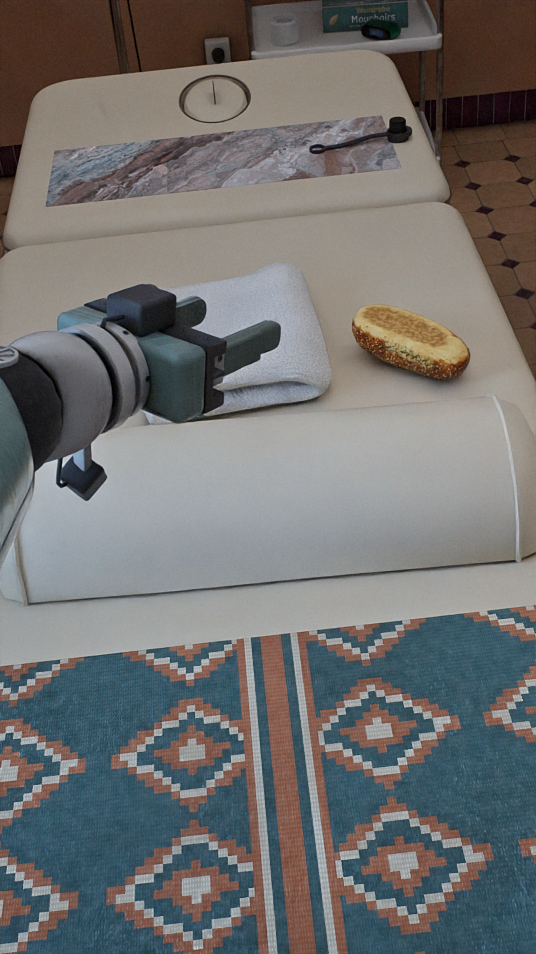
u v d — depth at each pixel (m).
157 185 1.821
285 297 1.420
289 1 3.342
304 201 1.750
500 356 1.390
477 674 1.018
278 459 1.112
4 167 3.585
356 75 2.110
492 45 3.470
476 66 3.506
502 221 3.141
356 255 1.604
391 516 1.097
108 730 1.002
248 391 1.329
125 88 2.149
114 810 0.939
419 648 1.045
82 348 0.693
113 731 1.001
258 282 1.460
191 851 0.905
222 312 1.437
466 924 0.841
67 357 0.683
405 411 1.153
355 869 0.882
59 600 1.122
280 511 1.097
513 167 3.385
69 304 1.563
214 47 3.366
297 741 0.978
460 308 1.479
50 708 1.026
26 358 0.673
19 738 1.003
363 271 1.569
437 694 1.004
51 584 1.113
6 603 1.133
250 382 1.308
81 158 1.922
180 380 0.723
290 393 1.331
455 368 1.320
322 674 1.031
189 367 0.724
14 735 1.006
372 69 2.126
